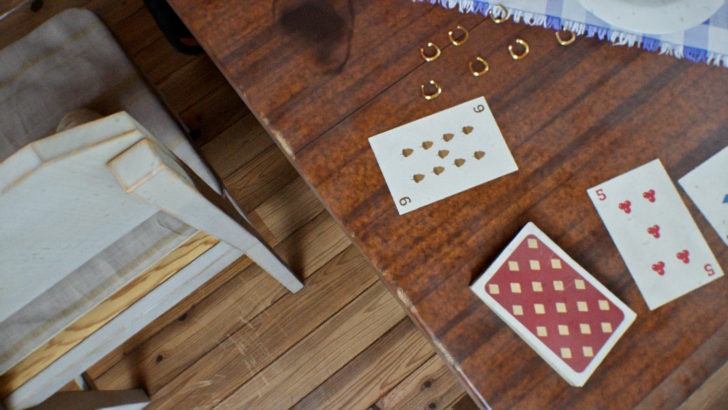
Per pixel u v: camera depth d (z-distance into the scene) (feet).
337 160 1.156
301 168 1.156
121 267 2.090
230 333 3.425
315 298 3.481
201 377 3.362
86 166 0.938
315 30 1.225
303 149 1.161
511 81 1.203
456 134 1.171
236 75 1.200
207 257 2.212
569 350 1.032
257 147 3.713
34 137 2.188
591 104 1.192
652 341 1.075
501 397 1.048
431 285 1.097
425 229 1.123
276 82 1.197
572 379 1.021
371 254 1.111
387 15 1.238
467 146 1.165
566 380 1.052
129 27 3.917
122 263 2.095
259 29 1.227
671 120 1.185
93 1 3.965
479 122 1.178
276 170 3.677
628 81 1.206
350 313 3.461
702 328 1.081
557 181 1.150
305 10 1.237
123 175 0.968
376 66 1.208
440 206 1.135
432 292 1.094
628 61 1.217
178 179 1.070
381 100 1.189
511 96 1.194
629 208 1.136
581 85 1.202
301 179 3.664
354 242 1.154
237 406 3.324
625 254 1.114
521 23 1.236
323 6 1.242
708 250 1.117
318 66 1.207
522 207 1.136
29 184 0.858
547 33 1.231
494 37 1.227
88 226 1.196
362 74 1.203
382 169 1.151
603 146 1.169
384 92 1.194
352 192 1.140
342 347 3.412
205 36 1.222
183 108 3.774
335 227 3.589
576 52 1.221
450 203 1.137
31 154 0.836
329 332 3.432
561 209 1.136
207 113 3.768
